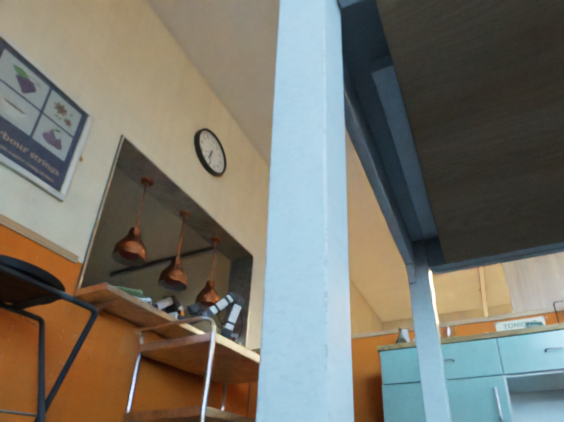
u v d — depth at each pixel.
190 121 2.850
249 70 3.055
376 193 0.686
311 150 0.285
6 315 1.501
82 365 1.761
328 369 0.214
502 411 1.853
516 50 0.459
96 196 1.982
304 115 0.303
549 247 0.838
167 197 2.670
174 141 2.641
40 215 1.690
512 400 2.229
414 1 0.413
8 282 1.282
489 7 0.419
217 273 5.416
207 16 2.690
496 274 5.965
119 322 1.988
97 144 2.037
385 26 0.436
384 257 5.533
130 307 1.884
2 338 1.476
